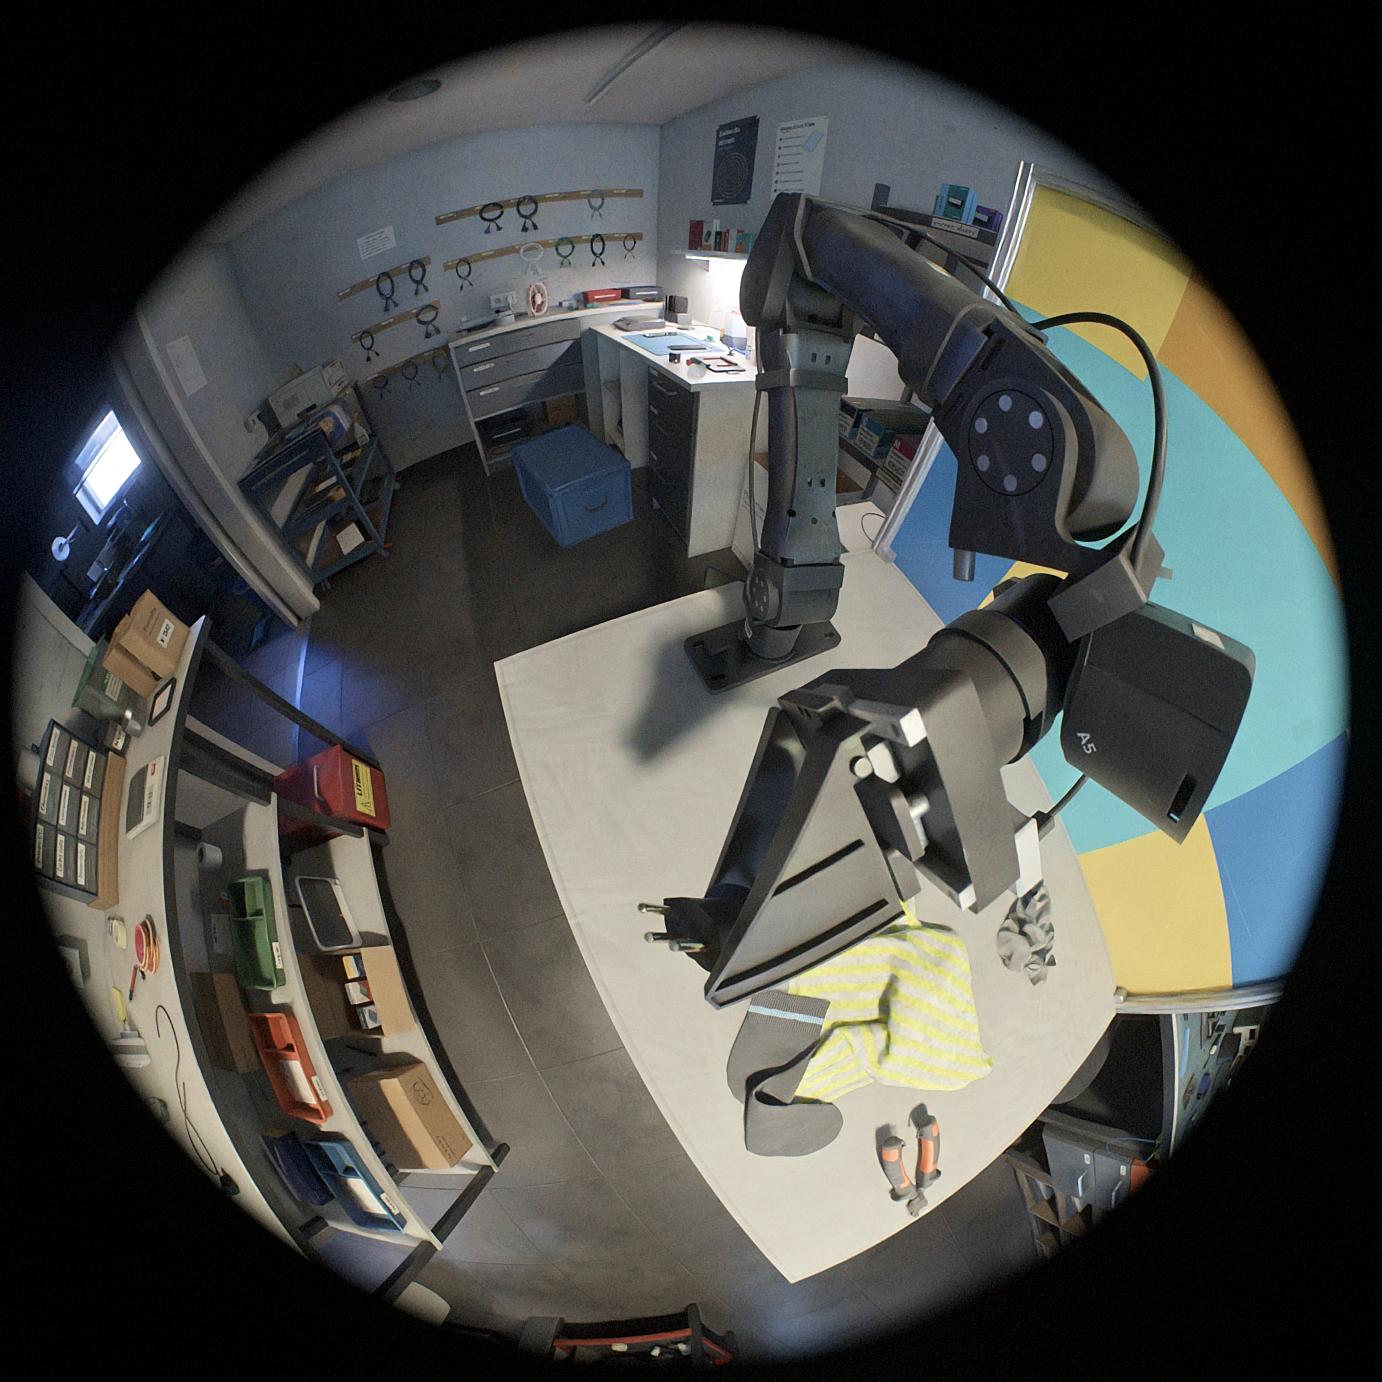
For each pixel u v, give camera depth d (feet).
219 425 2.076
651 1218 1.650
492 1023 2.762
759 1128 0.688
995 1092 0.659
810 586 1.043
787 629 1.313
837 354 0.680
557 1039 2.761
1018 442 0.255
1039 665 0.319
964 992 0.843
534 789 1.221
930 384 0.359
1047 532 0.260
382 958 2.367
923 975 0.842
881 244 0.303
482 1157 1.655
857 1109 0.727
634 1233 1.499
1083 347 0.456
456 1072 2.413
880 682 0.364
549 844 1.142
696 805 1.222
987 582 1.312
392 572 5.426
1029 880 0.373
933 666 0.377
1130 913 0.771
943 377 0.331
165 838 0.779
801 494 0.913
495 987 2.954
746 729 1.349
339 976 2.248
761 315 0.639
